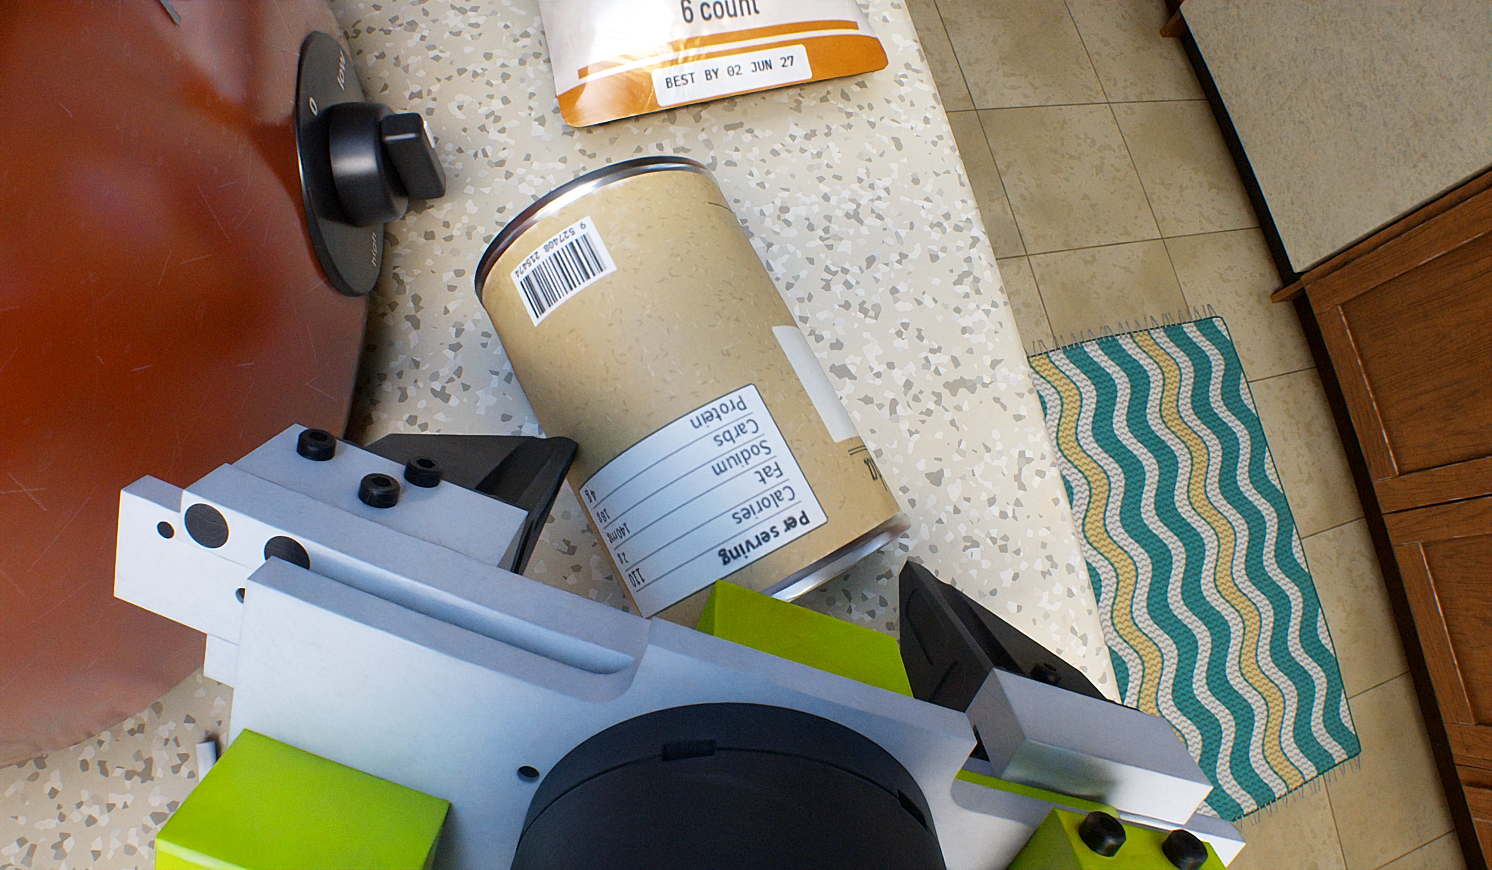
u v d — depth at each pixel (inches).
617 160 10.70
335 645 3.52
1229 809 46.28
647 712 3.69
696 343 7.13
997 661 6.37
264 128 5.88
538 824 3.40
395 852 3.45
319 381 7.50
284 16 6.35
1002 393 10.77
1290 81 48.79
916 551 10.05
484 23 10.92
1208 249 56.53
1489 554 41.20
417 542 4.19
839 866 2.86
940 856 3.52
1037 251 53.77
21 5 3.33
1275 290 56.79
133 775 7.90
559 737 3.73
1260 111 51.89
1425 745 49.81
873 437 10.32
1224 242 56.99
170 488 4.27
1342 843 47.07
